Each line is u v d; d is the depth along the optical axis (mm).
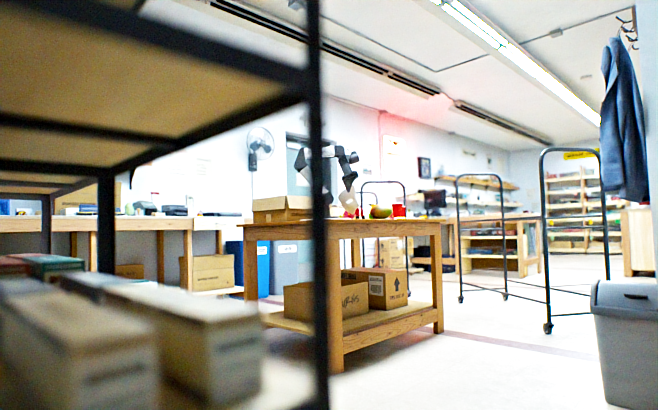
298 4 3427
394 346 2505
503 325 2933
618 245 8732
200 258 3803
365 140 6551
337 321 2065
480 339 2591
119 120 726
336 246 2091
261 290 4505
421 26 3946
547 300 2635
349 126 6293
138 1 1072
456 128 8107
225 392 485
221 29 3899
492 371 2008
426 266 6755
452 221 6223
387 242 6286
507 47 4346
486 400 1674
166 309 560
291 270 4817
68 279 997
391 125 7087
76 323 457
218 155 4646
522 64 4713
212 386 473
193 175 4414
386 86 5614
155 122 747
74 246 3452
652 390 1494
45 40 422
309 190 517
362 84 5514
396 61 4774
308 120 523
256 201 2591
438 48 4446
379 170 6765
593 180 9413
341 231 2124
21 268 1108
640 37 1745
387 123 7006
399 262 6413
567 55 4692
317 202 526
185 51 410
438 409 1607
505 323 2991
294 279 4847
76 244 3464
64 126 720
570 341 2470
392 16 3747
